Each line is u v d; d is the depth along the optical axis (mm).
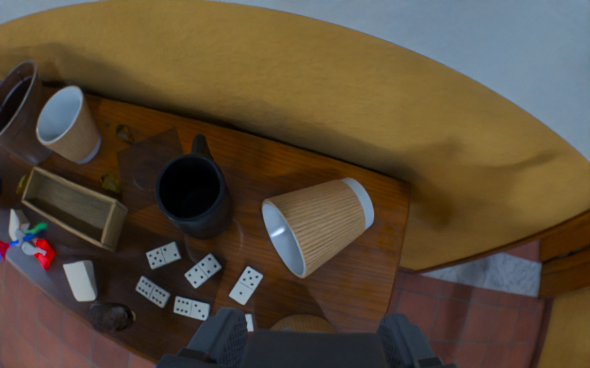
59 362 900
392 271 428
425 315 1193
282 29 293
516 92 253
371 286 418
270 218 415
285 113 442
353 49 294
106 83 472
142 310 372
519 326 1189
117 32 332
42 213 351
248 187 448
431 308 1205
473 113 315
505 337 1167
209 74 396
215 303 390
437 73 283
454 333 1170
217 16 290
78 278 350
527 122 283
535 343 1152
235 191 444
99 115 464
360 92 355
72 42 357
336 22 266
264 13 276
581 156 272
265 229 431
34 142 366
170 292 387
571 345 825
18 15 263
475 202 512
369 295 413
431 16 221
